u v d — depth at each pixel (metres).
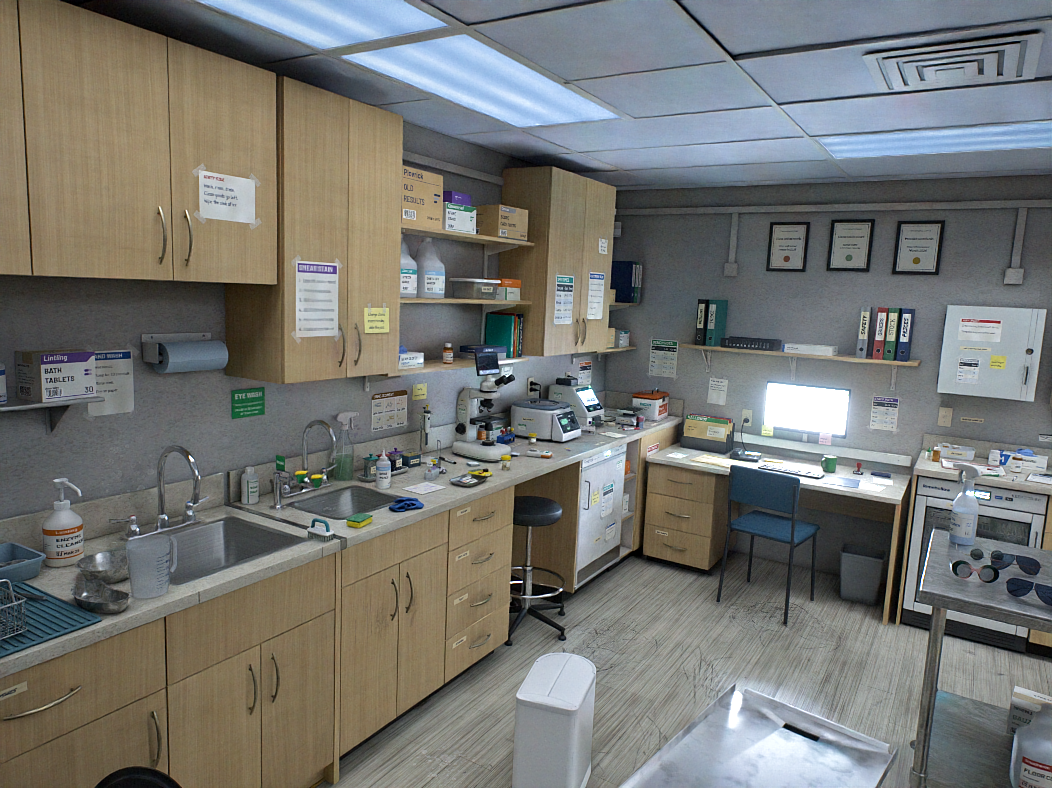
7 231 1.801
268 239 2.450
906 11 1.930
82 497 2.347
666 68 2.466
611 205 4.610
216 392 2.720
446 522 2.998
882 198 4.467
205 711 2.103
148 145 2.073
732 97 2.787
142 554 1.920
